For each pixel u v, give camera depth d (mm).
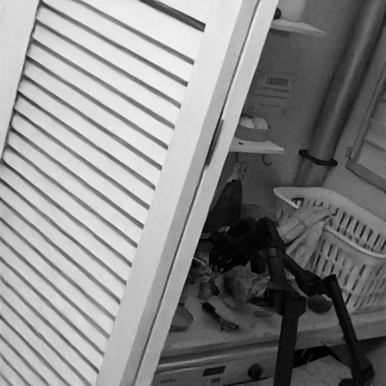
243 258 2704
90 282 1407
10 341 1560
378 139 3424
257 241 2632
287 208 3256
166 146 1283
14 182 1541
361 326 3123
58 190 1460
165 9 1365
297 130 3517
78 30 1410
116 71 1352
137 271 1312
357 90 3503
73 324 1449
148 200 1297
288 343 2342
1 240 1586
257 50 1210
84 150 1403
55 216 1460
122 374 1344
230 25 1167
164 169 1264
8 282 1556
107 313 1385
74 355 1441
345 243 3055
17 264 1543
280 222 3422
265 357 2817
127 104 1333
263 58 3222
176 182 1248
